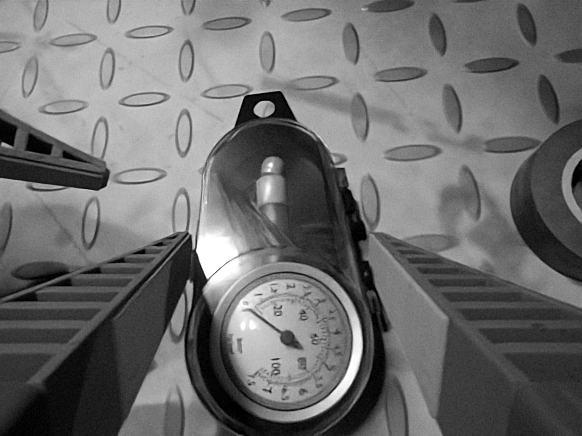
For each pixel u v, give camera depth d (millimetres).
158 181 192
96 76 214
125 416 90
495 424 66
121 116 205
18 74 219
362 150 187
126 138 201
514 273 164
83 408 72
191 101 204
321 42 208
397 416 152
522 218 163
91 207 191
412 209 177
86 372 73
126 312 90
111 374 84
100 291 96
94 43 222
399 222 175
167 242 140
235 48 212
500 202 174
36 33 227
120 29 223
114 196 191
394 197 179
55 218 191
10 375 70
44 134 119
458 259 168
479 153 182
